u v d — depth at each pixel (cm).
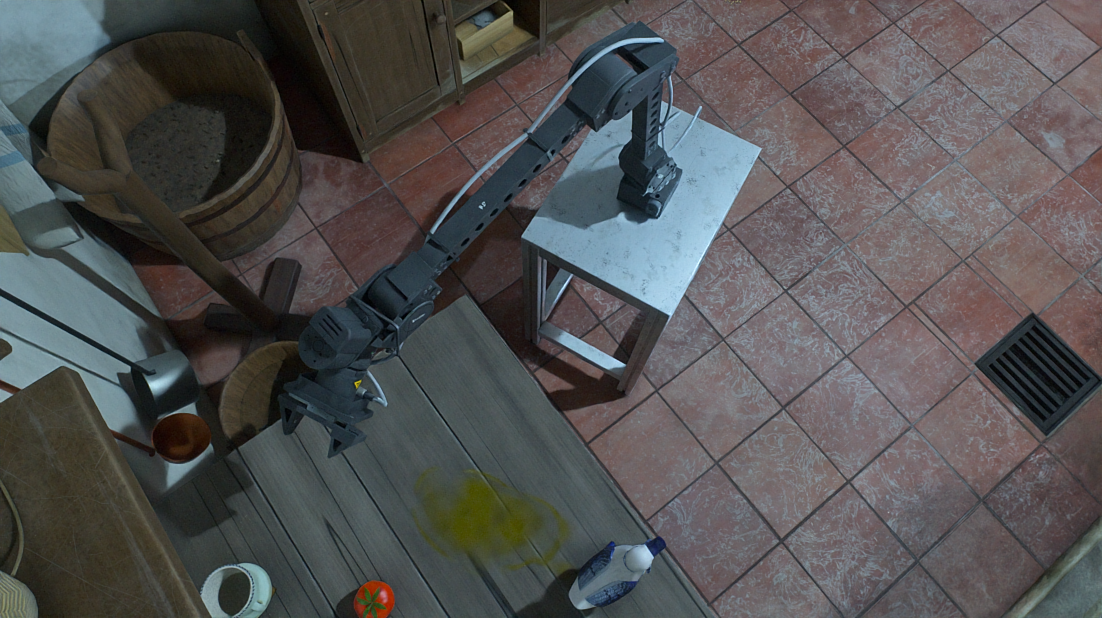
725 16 252.4
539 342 207.4
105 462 61.4
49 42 192.0
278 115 193.9
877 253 220.2
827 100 240.3
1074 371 207.9
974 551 189.1
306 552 111.3
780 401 203.0
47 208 135.8
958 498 194.2
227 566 101.1
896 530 190.9
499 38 235.1
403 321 92.0
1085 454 198.9
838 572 186.9
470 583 110.1
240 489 114.5
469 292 213.4
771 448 198.2
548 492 115.1
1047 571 186.8
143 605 57.4
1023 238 222.9
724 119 236.9
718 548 188.5
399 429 118.4
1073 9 256.4
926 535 190.6
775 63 245.4
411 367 122.2
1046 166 232.6
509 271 215.9
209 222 190.3
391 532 112.6
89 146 203.4
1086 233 224.0
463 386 121.2
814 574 186.6
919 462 197.5
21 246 113.7
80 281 160.2
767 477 195.3
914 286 216.4
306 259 216.1
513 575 110.6
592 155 152.5
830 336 210.3
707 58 245.7
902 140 235.1
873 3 255.7
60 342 127.4
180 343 206.0
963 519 192.1
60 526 59.5
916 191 228.6
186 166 212.3
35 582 57.9
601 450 197.2
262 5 211.9
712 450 197.7
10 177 126.2
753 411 201.8
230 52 204.7
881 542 189.7
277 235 218.8
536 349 207.3
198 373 202.9
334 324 87.8
